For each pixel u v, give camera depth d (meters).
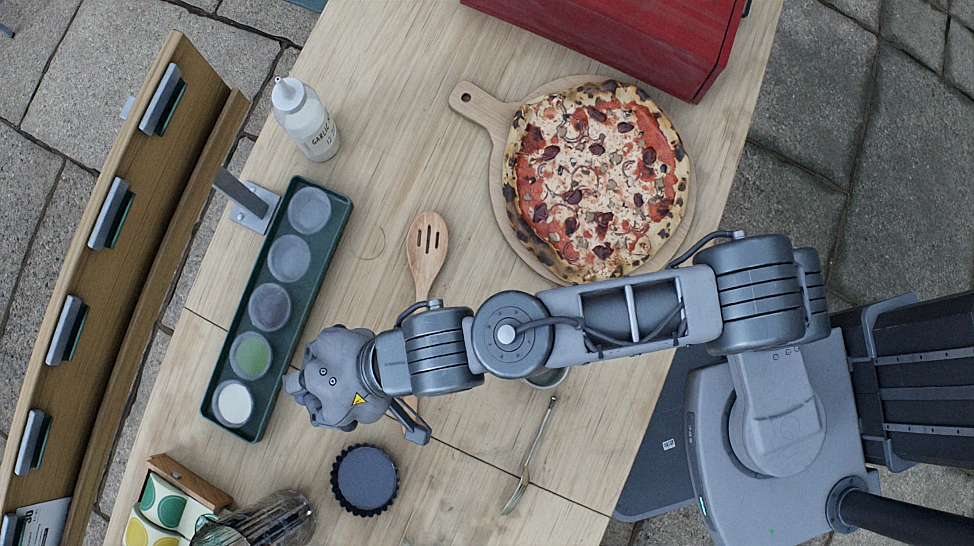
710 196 0.966
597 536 0.897
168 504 0.813
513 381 0.928
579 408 0.923
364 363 0.652
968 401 0.665
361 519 0.900
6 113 1.921
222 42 1.944
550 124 0.961
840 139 1.903
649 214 0.944
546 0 0.895
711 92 0.990
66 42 1.956
